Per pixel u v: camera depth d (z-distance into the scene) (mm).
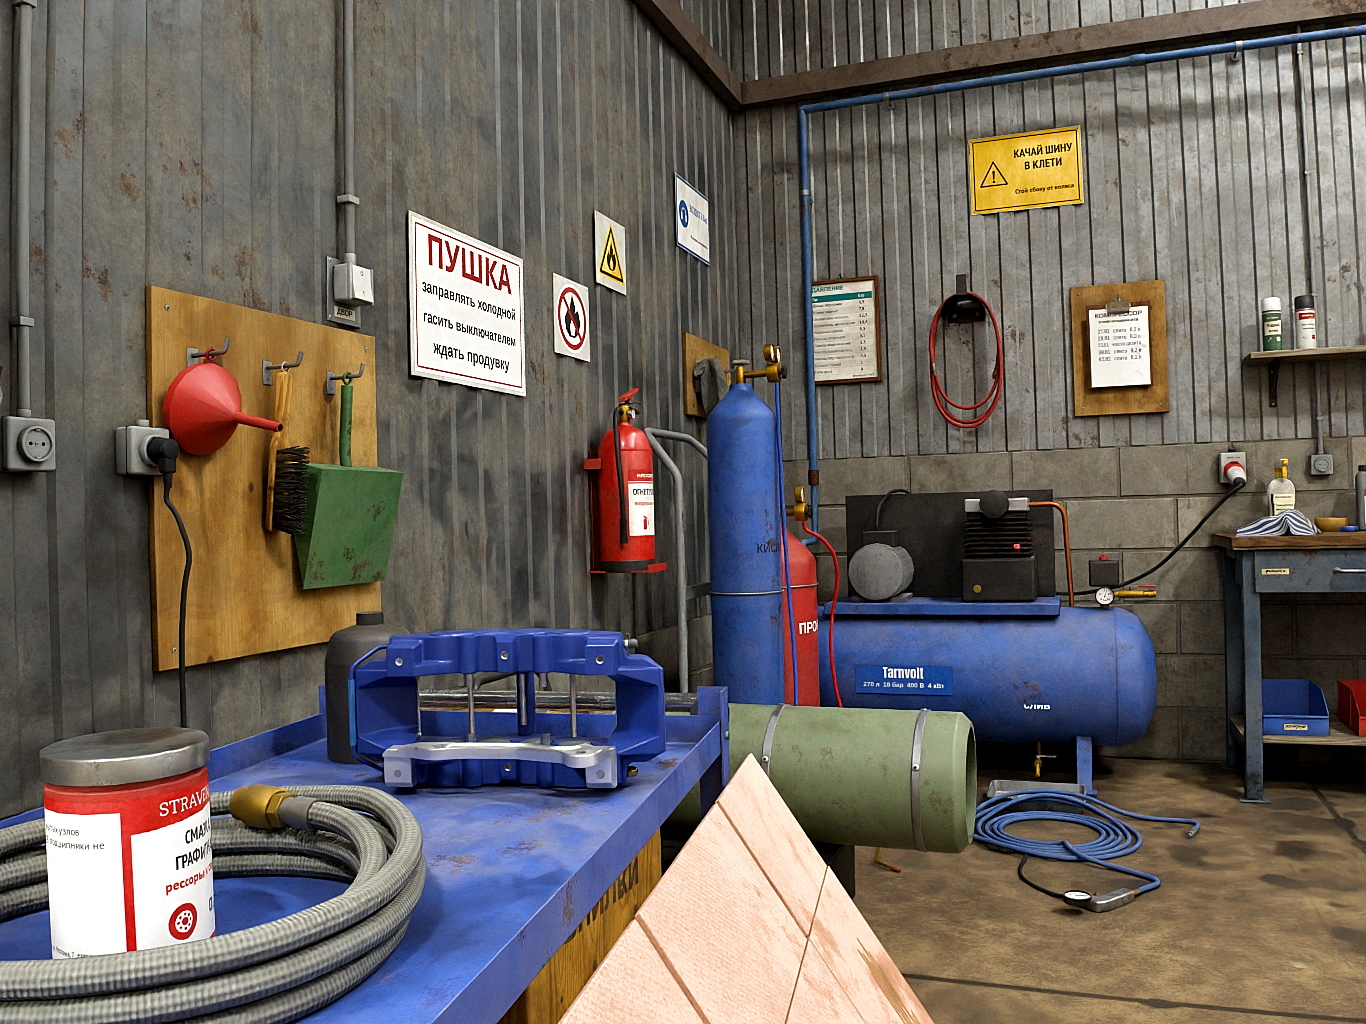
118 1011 445
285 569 1857
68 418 1467
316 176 1987
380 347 2170
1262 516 3781
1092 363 3950
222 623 1713
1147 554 3922
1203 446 3852
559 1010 1504
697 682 3879
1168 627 3895
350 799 712
